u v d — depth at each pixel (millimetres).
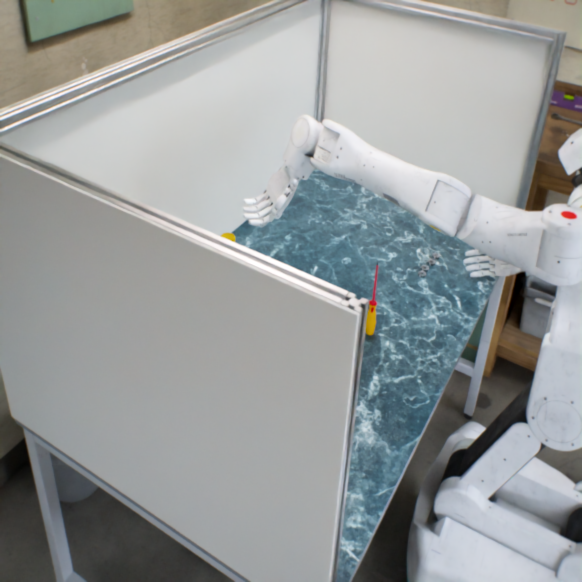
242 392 995
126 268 1027
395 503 2296
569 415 1482
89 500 2235
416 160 2346
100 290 1090
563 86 2743
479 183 2252
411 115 2287
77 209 1035
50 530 1667
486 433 1763
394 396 1600
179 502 1229
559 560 1669
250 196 2197
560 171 2276
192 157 1838
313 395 912
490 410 2677
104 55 2142
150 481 1256
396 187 1365
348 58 2330
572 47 2685
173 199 1811
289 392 937
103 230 1020
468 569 1667
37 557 2061
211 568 2066
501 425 1678
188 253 934
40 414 1397
